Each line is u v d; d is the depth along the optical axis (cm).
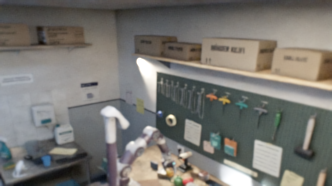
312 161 167.4
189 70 235.5
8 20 243.2
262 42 156.2
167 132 277.2
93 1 192.3
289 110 171.3
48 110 279.2
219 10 197.4
